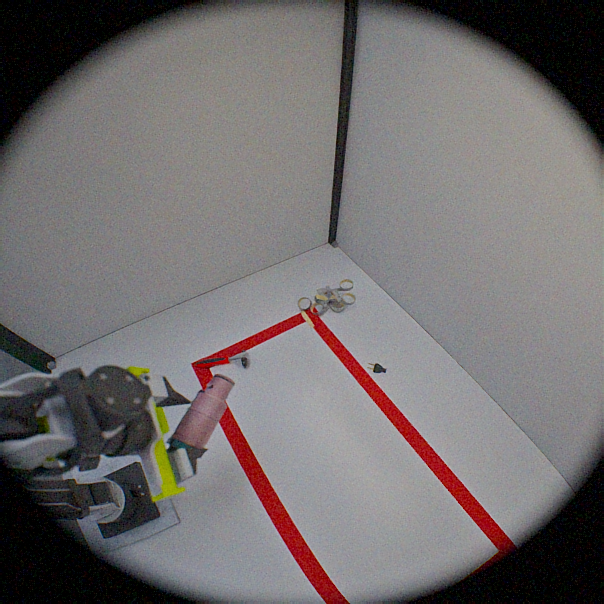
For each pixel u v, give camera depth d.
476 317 0.666
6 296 0.601
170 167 0.601
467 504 0.593
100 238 0.636
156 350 0.840
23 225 0.519
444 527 0.568
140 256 0.731
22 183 0.463
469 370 0.773
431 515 0.585
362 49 0.550
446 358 0.810
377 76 0.561
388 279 0.906
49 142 0.441
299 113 0.650
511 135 0.410
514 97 0.371
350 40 0.543
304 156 0.752
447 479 0.628
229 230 0.817
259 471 0.652
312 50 0.546
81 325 0.791
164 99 0.493
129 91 0.452
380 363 0.806
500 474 0.626
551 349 0.524
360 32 0.526
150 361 0.819
